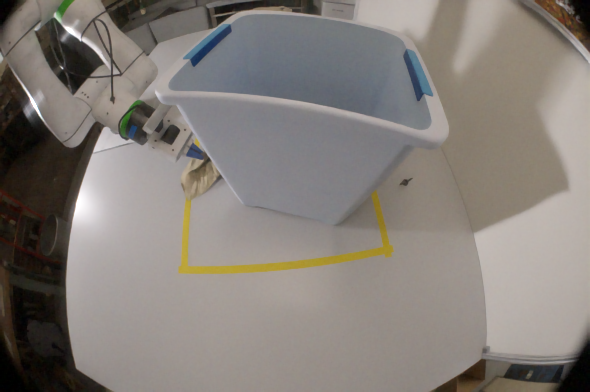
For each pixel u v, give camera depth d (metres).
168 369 0.295
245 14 0.283
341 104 0.421
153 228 0.451
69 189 1.358
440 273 0.407
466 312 0.351
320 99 0.423
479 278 0.389
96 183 0.505
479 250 0.416
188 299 0.383
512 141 0.291
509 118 0.286
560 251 0.143
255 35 0.320
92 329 0.298
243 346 0.344
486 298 0.353
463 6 0.285
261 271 0.419
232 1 1.211
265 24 0.299
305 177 0.286
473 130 0.422
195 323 0.359
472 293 0.373
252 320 0.372
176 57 0.828
